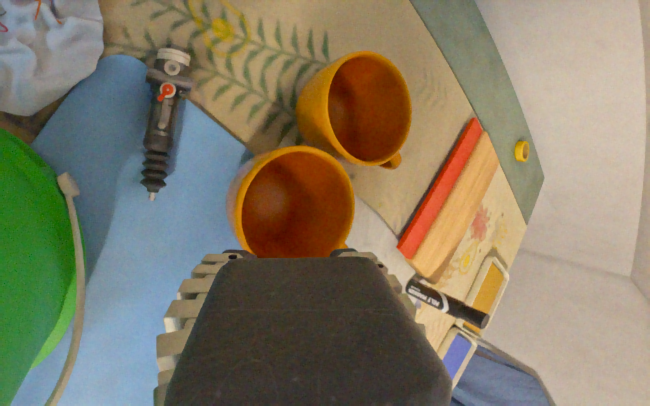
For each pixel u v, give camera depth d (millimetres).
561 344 858
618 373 690
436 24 361
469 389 937
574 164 596
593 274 902
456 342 501
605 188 587
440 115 385
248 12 224
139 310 211
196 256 233
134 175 196
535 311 982
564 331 874
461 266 479
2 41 126
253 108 244
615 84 386
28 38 134
